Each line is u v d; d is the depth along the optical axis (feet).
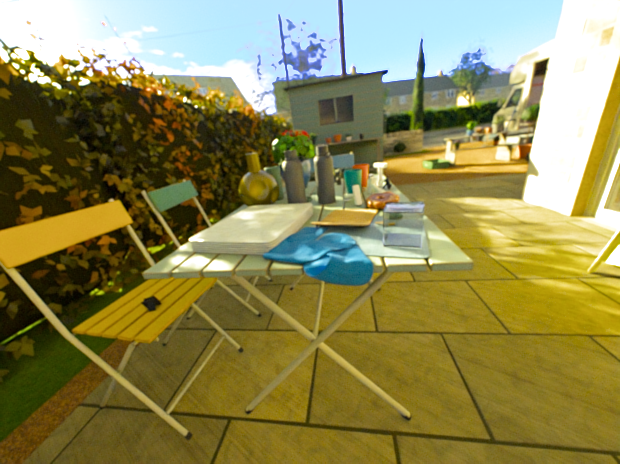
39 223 2.566
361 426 2.742
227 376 3.575
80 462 2.758
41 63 4.881
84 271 5.610
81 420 3.228
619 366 3.001
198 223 9.470
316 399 3.092
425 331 3.900
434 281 5.130
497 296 4.449
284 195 3.918
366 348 3.734
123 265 6.327
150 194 3.873
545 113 7.994
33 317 4.792
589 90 6.544
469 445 2.459
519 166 15.305
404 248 1.621
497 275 5.046
